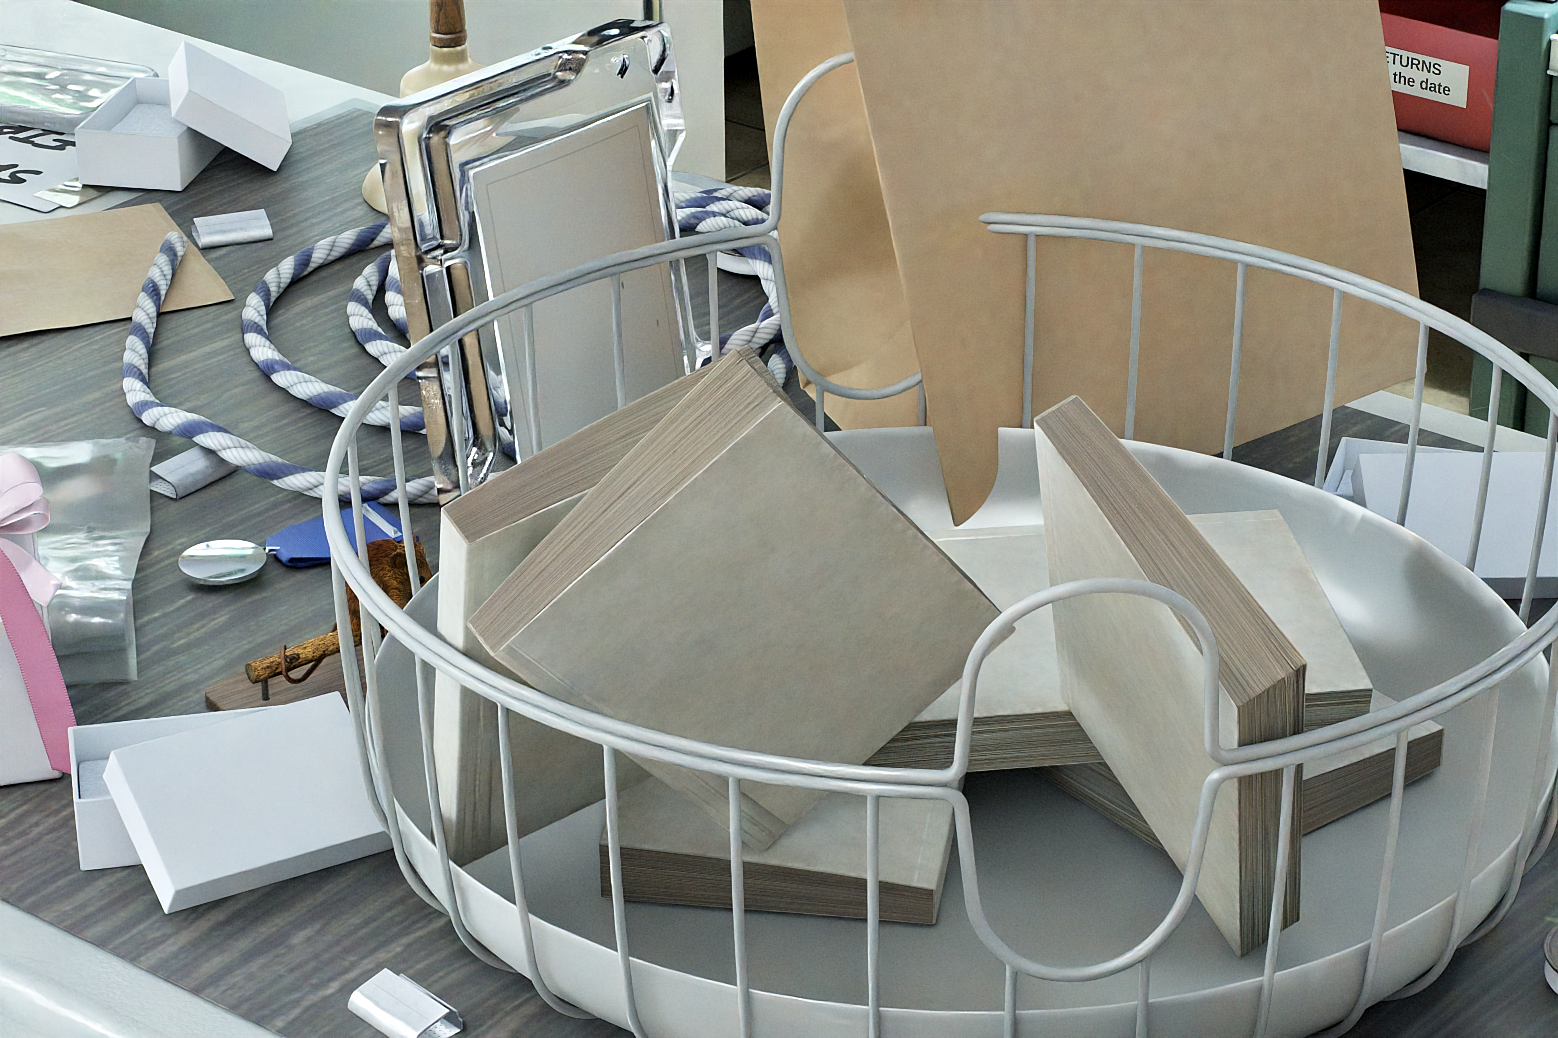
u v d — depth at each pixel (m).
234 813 1.259
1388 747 1.294
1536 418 3.308
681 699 1.152
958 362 1.435
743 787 1.202
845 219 1.499
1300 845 1.170
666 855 1.235
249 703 1.366
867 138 1.473
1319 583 1.329
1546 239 3.238
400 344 1.643
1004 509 1.456
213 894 1.253
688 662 1.141
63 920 1.252
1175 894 1.253
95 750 1.313
